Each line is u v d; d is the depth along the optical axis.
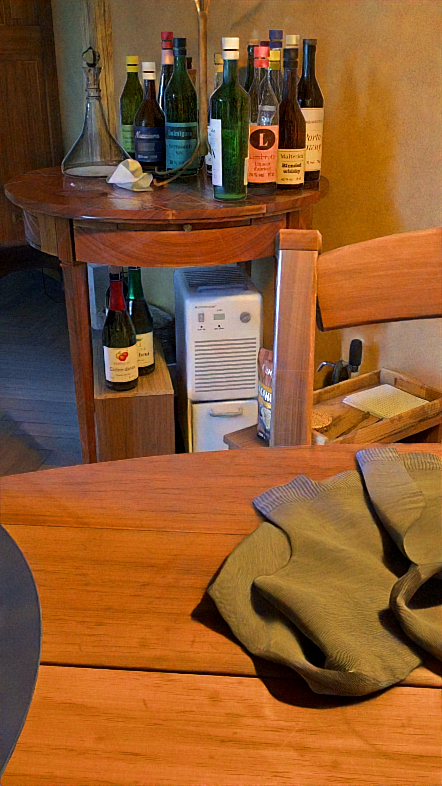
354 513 0.496
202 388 1.941
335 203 1.992
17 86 3.059
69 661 0.383
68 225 1.606
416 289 0.619
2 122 3.074
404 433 1.732
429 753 0.333
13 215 1.831
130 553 0.466
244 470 0.558
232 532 0.487
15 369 2.673
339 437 1.613
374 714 0.353
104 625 0.407
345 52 1.837
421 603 0.416
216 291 1.887
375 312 0.620
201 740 0.340
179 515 0.504
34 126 3.155
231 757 0.331
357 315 0.619
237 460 0.572
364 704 0.358
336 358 2.140
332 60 1.878
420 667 0.380
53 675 0.375
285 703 0.359
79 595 0.430
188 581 0.441
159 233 1.560
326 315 0.615
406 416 1.724
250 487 0.537
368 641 0.381
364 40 1.780
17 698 0.314
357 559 0.449
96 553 0.466
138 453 1.950
